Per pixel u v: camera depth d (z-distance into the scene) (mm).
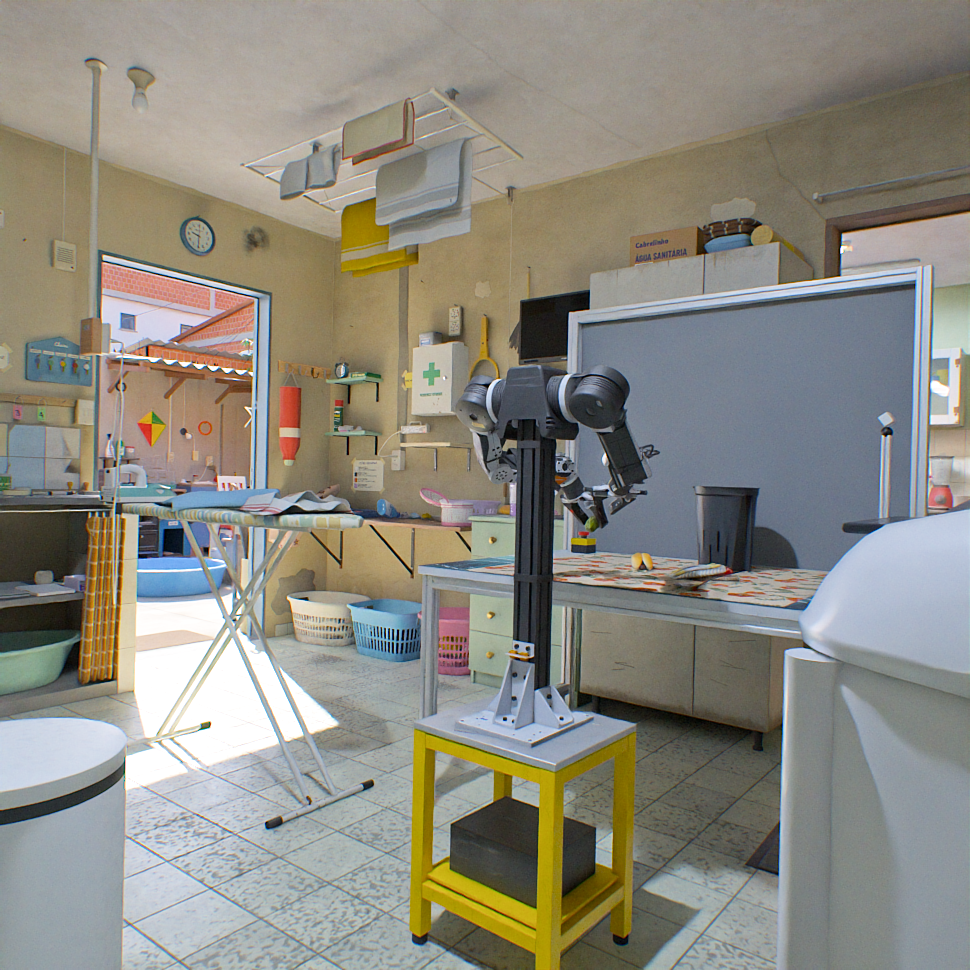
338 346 4960
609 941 1658
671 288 3063
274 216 4594
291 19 2605
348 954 1590
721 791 2485
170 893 1805
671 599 1808
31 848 971
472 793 2422
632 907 1792
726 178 3389
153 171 3950
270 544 4657
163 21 2634
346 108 3222
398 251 3545
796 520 2472
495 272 4177
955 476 5750
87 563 3271
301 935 1652
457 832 1636
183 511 2456
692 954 1619
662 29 2615
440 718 1663
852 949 237
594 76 2921
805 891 249
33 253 3573
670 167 3553
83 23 2658
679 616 1807
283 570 4738
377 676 3816
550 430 1570
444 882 1601
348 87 3051
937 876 210
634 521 2821
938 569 217
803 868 249
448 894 1578
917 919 216
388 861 1979
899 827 222
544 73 2909
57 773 1001
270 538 4487
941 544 223
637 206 3654
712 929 1711
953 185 2854
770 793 2478
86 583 3273
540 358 3806
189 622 5081
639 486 2810
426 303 4488
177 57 2860
